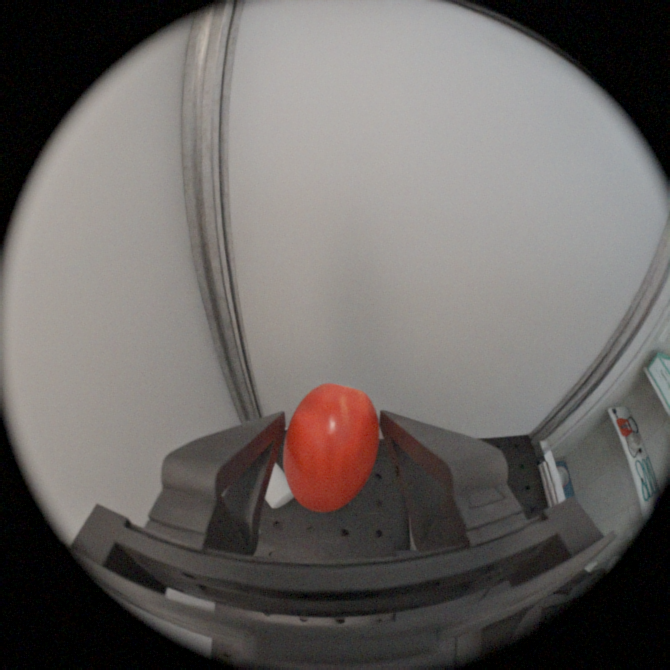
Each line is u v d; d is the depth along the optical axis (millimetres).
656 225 154
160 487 160
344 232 225
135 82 67
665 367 526
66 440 73
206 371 263
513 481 389
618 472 780
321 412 121
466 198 196
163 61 75
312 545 301
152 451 158
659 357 572
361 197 203
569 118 122
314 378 352
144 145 105
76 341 88
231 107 148
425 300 267
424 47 112
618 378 770
